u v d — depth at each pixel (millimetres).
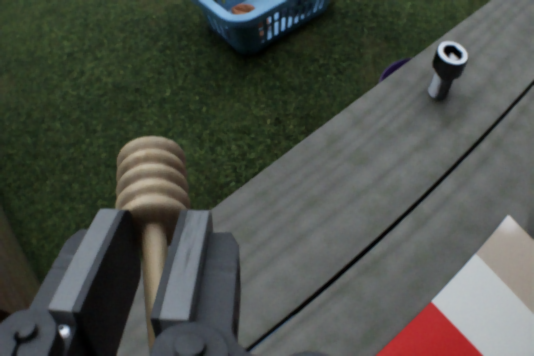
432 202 362
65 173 1378
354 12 1636
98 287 82
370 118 402
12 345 62
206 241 96
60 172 1381
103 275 85
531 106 402
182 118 1445
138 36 1637
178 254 87
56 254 1253
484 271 329
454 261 338
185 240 91
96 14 1724
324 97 1454
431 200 363
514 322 308
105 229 94
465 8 1642
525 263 329
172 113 1457
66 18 1733
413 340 310
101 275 84
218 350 65
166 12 1689
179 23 1653
